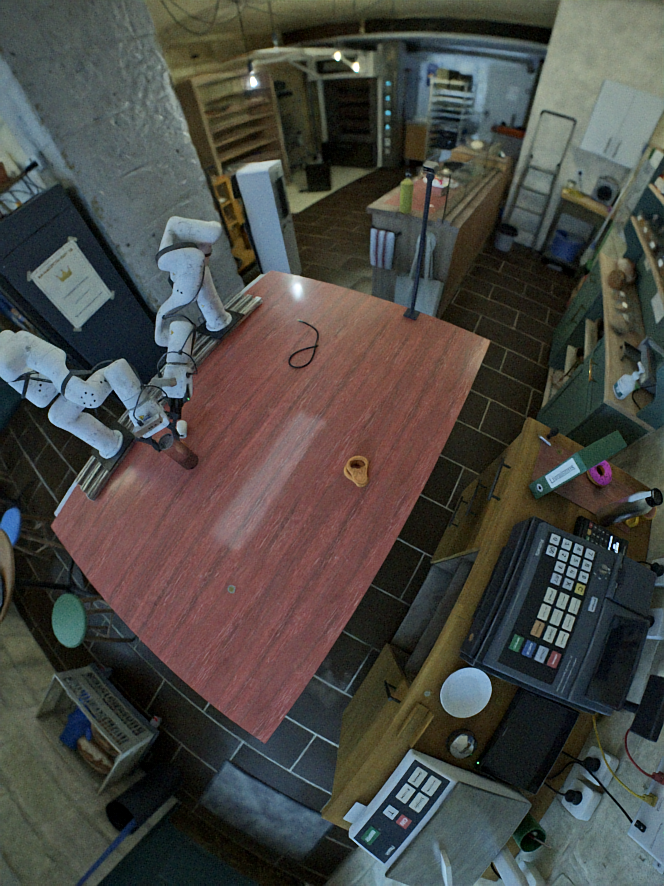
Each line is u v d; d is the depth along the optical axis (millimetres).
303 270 2727
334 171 4190
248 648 769
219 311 1165
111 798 848
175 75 1796
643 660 498
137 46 545
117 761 871
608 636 471
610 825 273
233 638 782
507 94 3207
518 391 1981
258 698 709
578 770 452
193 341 871
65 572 1698
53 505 1922
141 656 1468
